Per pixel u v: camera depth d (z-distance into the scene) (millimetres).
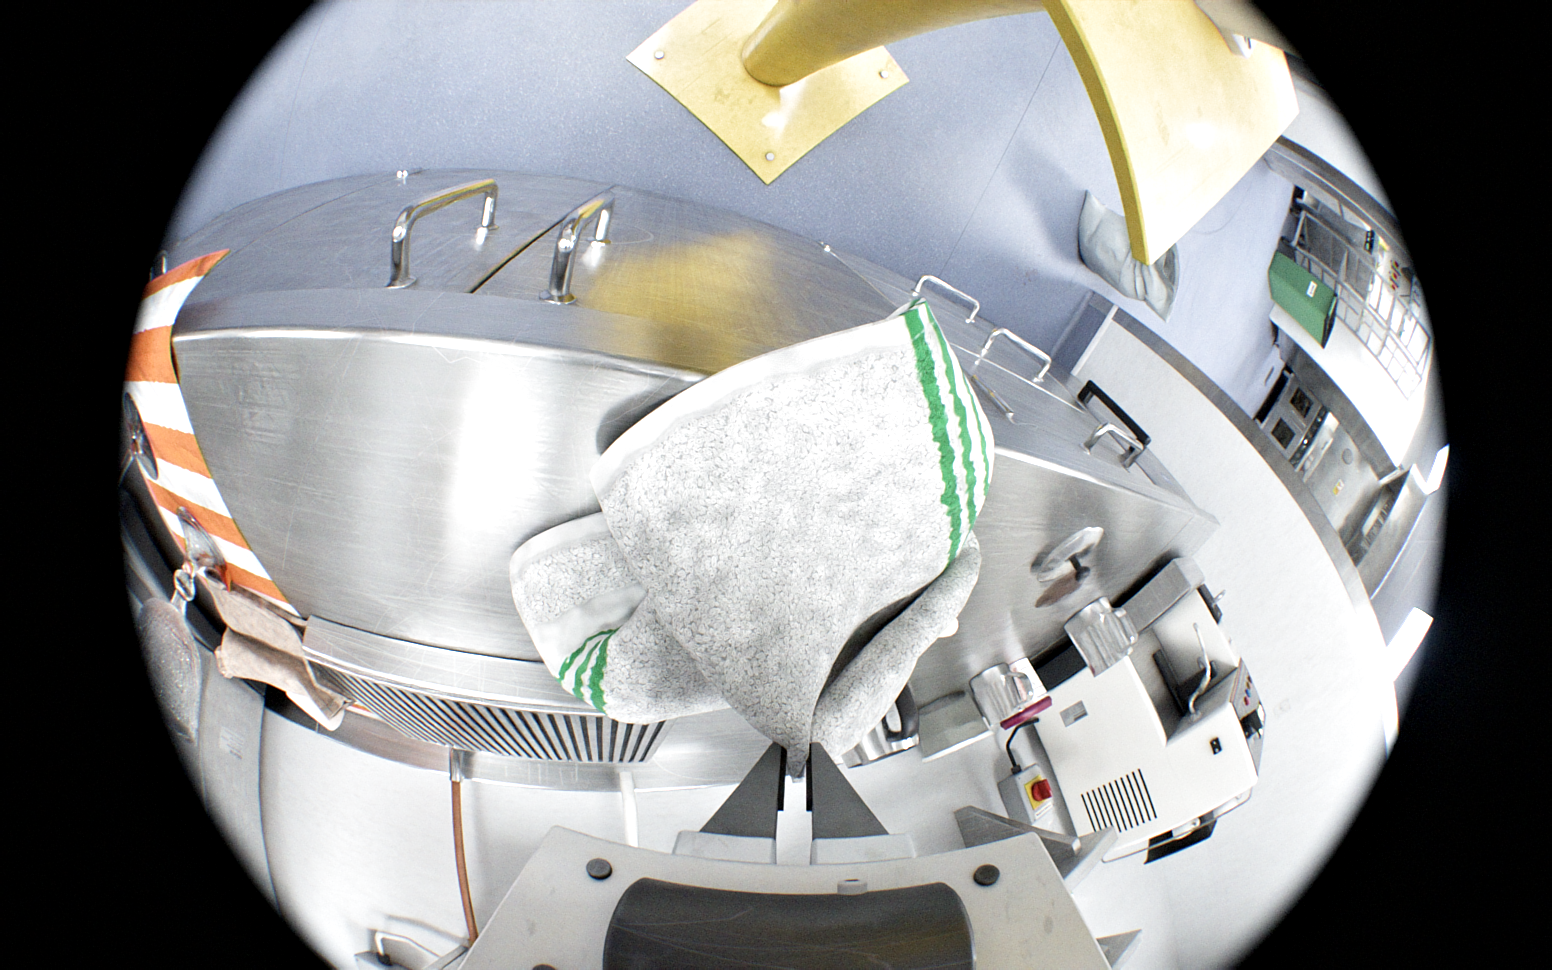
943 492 154
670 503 128
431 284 154
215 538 76
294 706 236
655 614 145
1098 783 553
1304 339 1132
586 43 454
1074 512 267
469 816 335
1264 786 289
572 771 455
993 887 51
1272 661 448
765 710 125
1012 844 62
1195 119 63
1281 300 1180
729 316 245
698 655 127
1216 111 54
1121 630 494
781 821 525
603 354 117
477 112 475
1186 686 534
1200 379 784
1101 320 1125
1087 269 1088
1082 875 294
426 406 104
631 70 534
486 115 490
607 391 123
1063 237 993
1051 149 776
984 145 774
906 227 930
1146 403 976
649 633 143
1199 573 597
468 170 455
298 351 68
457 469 125
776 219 863
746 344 158
